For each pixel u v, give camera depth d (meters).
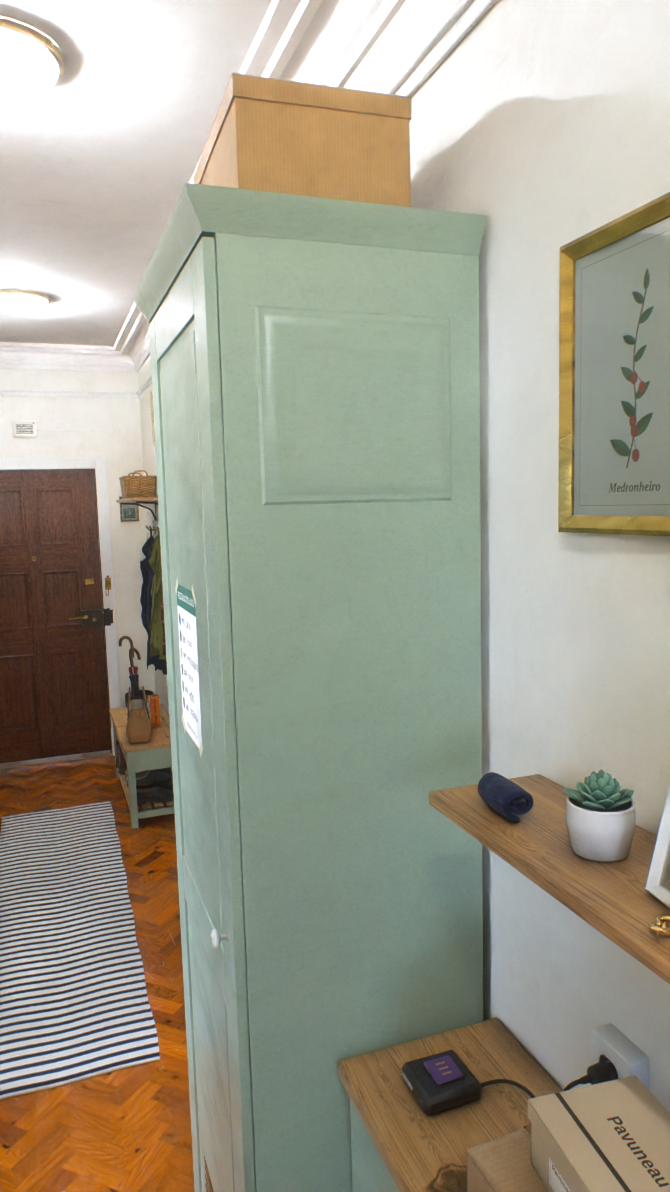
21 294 4.067
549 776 1.288
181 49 1.972
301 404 1.266
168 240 1.343
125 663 5.971
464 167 1.408
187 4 1.796
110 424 5.763
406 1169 1.155
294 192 1.332
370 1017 1.425
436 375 1.334
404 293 1.308
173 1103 2.480
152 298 1.636
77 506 5.747
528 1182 0.949
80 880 3.965
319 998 1.386
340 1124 1.426
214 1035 1.579
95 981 3.112
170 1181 2.193
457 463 1.372
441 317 1.333
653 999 1.092
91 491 5.769
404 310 1.311
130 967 3.199
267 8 1.818
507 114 1.276
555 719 1.262
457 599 1.399
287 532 1.282
